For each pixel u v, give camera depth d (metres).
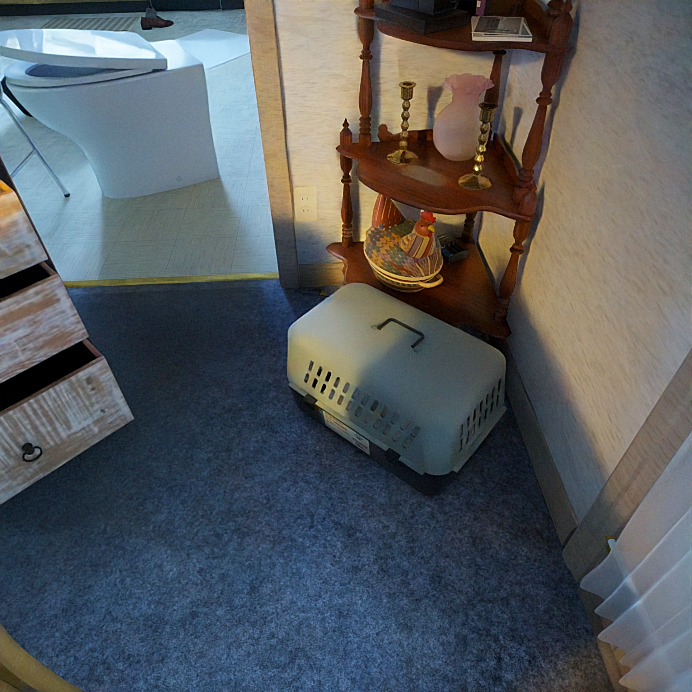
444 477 1.094
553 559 1.071
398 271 1.345
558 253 1.073
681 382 0.686
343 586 1.041
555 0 0.929
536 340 1.208
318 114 1.361
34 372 1.327
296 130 1.387
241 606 1.018
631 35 0.792
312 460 1.253
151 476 1.231
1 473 1.042
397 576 1.053
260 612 1.009
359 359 1.105
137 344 1.555
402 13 1.016
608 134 0.867
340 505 1.167
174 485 1.212
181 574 1.065
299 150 1.426
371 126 1.389
